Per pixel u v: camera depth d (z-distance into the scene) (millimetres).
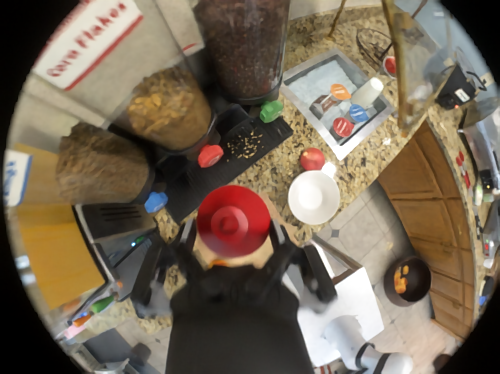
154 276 98
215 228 153
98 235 255
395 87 541
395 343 1256
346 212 1409
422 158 729
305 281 127
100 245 246
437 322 1084
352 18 544
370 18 581
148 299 81
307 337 543
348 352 361
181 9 243
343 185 515
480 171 444
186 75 204
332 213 457
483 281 426
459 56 283
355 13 508
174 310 78
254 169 522
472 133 421
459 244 638
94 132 153
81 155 150
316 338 541
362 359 302
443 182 644
